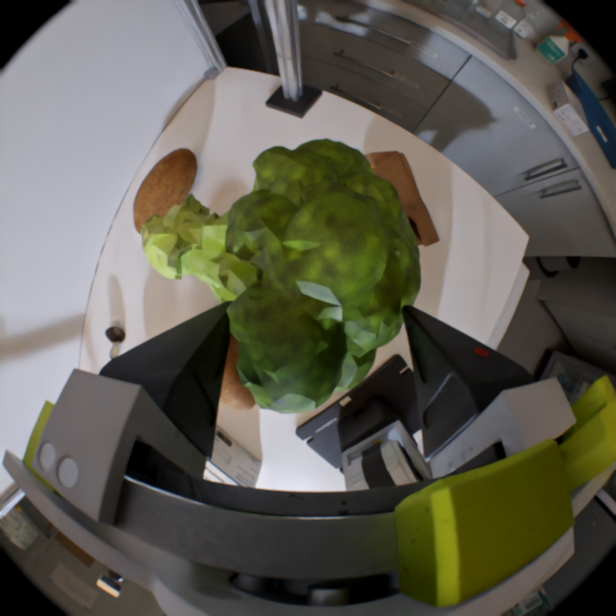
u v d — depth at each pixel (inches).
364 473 7.30
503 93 10.36
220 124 10.56
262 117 10.49
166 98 8.67
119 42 2.86
